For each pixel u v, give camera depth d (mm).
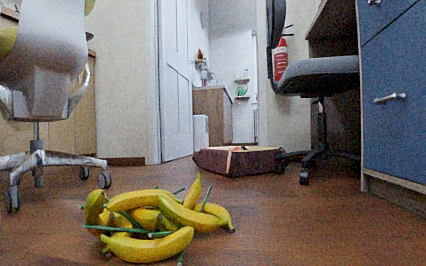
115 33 2046
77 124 1855
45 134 1518
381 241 417
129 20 2015
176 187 1031
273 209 671
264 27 1787
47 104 883
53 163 973
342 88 1143
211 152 1421
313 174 1216
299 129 1783
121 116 2066
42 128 1492
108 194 936
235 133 5505
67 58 871
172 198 529
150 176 1373
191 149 3021
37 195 922
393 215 541
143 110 2023
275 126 1817
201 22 4552
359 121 1442
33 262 382
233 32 5413
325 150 1122
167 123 2216
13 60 761
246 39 5363
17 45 728
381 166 665
